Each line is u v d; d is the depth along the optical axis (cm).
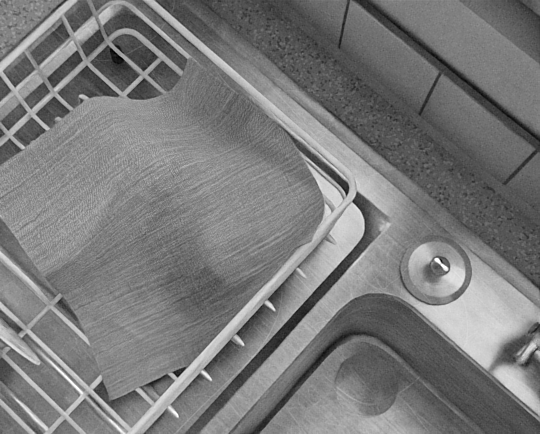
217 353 82.5
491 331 82.5
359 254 84.3
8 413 81.0
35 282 83.7
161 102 83.6
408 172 86.6
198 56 89.3
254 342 82.7
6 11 90.5
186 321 79.9
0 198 75.5
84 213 75.1
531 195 83.1
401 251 84.4
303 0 86.6
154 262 79.6
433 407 97.2
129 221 77.8
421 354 92.0
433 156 87.0
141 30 90.6
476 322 82.7
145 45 90.2
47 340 82.7
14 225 74.8
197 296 78.8
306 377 97.8
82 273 78.3
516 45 68.2
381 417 96.9
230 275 76.4
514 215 85.6
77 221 75.0
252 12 90.8
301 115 87.8
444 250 83.6
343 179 86.1
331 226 78.0
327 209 86.0
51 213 74.9
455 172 86.6
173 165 77.0
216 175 77.5
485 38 70.5
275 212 76.9
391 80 85.8
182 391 81.6
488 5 69.0
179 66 89.7
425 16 74.5
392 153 87.1
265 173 77.8
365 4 79.1
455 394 93.9
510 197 85.7
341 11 82.3
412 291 82.9
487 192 86.1
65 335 82.8
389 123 87.9
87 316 80.5
